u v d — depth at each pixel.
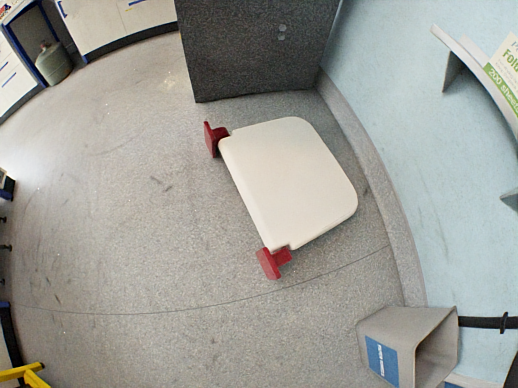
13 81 0.611
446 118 0.308
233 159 0.606
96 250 0.547
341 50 0.620
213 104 0.805
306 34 0.570
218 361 0.447
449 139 0.317
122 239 0.572
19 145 0.716
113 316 0.467
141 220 0.602
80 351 0.380
